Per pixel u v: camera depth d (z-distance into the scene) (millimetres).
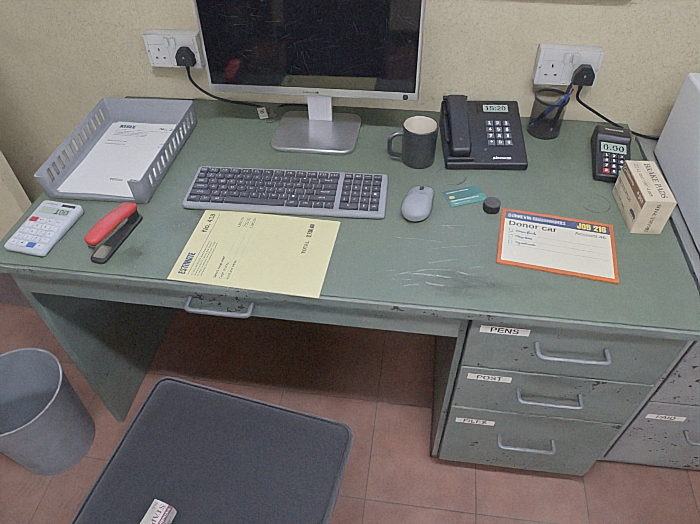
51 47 1429
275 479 998
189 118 1318
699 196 1046
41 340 1803
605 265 981
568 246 1018
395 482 1440
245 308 1031
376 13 1070
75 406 1430
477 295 943
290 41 1135
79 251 1047
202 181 1160
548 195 1135
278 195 1127
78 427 1447
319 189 1130
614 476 1432
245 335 1801
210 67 1203
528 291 946
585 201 1118
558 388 1076
